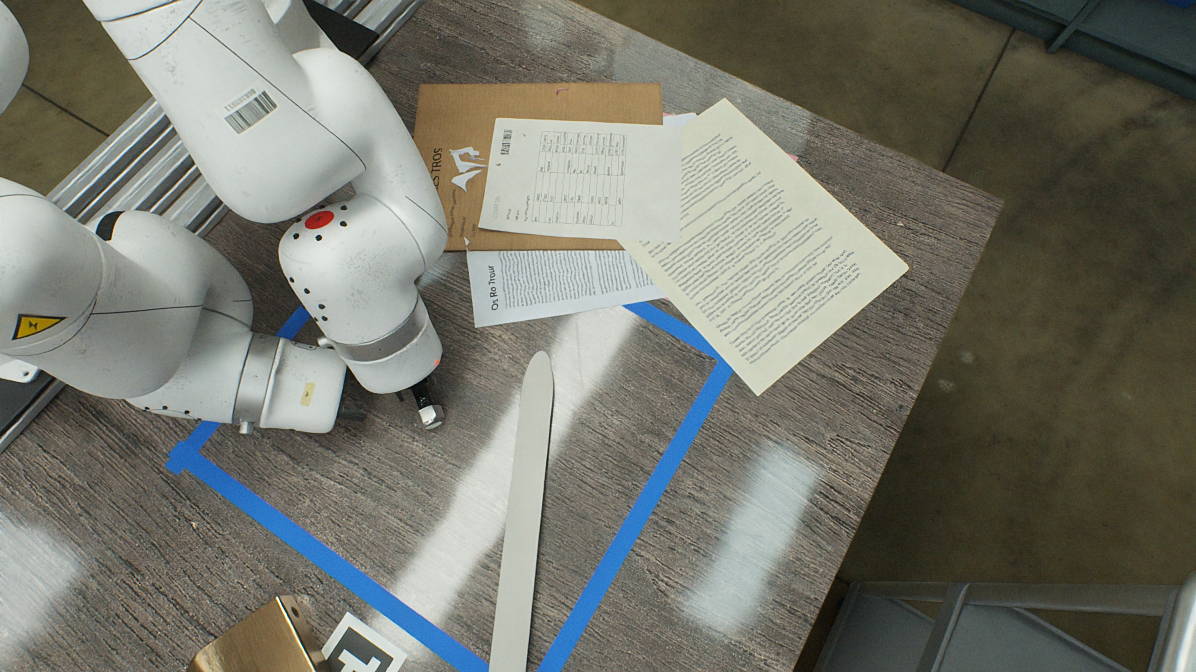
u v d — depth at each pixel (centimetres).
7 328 31.2
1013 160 165.2
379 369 51.9
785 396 61.7
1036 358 146.2
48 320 32.5
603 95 74.1
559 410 61.4
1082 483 136.2
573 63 76.4
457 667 53.6
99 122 171.6
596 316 64.8
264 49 36.2
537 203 69.0
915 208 69.0
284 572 56.4
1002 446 139.1
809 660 124.7
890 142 167.4
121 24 32.8
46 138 169.9
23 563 56.9
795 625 54.6
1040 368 145.3
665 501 58.3
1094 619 126.9
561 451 60.0
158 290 41.0
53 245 31.1
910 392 61.8
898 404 61.4
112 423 61.3
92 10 33.0
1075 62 176.3
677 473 59.2
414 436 60.6
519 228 67.7
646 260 66.6
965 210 68.9
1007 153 165.9
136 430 61.0
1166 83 171.4
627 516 57.9
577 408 61.5
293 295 65.9
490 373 62.8
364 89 41.4
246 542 57.3
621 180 69.9
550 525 57.7
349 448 60.3
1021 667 79.5
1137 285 152.4
